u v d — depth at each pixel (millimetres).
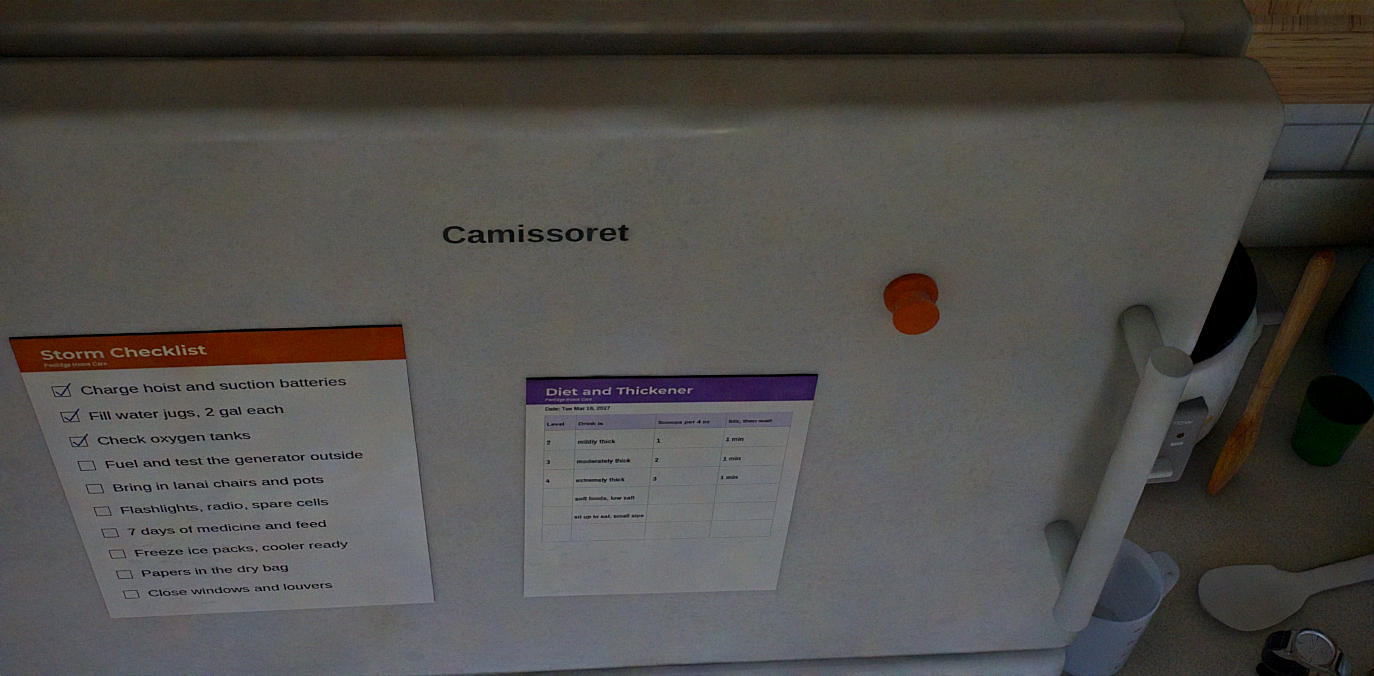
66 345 842
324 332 852
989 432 964
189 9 799
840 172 808
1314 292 1428
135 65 775
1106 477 921
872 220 833
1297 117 1748
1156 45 852
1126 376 939
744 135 786
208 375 867
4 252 796
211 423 894
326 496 948
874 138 794
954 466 985
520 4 819
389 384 885
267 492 941
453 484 954
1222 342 1518
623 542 1006
